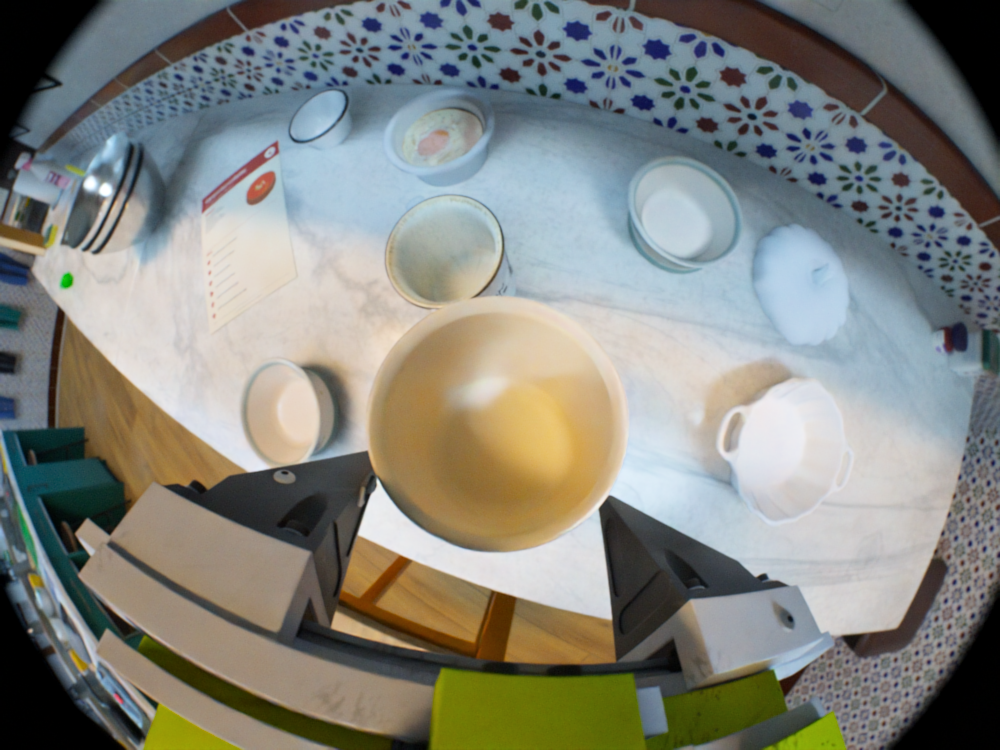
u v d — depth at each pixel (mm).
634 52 225
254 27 225
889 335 261
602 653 1124
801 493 246
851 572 253
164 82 304
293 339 342
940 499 230
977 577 286
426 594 1220
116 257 415
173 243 383
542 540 100
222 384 354
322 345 337
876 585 242
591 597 295
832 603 253
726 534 282
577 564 298
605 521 123
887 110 124
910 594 225
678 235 292
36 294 1343
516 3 204
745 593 68
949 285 228
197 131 398
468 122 299
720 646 55
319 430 285
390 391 121
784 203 286
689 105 262
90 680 403
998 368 155
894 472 252
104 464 1526
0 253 812
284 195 354
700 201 283
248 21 213
